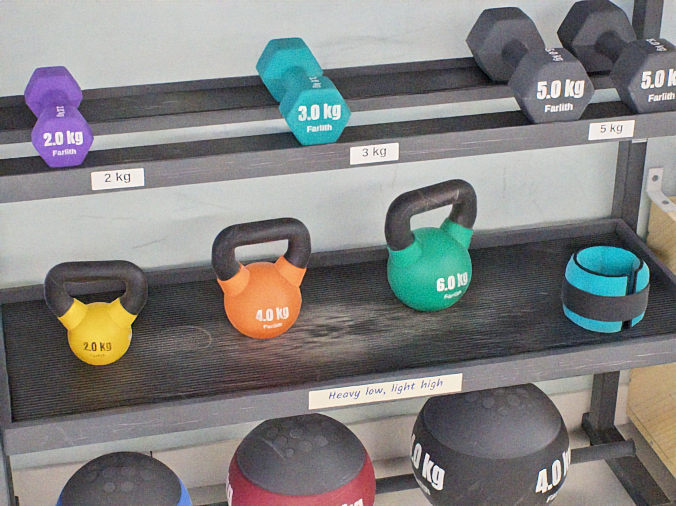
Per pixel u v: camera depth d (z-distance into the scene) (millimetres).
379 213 2174
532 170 2206
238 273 1873
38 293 2001
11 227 2034
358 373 1842
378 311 1980
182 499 1943
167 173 1682
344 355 1880
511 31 1905
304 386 1784
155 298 2008
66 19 1915
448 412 2005
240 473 1961
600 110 1850
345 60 2044
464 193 1945
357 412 2336
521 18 1907
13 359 1866
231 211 2110
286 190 2116
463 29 2067
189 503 1964
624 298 1898
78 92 1792
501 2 2063
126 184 1675
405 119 2111
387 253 2113
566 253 2134
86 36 1933
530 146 1789
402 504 2280
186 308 1984
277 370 1847
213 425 1771
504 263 2105
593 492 2311
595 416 2393
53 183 1652
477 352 1889
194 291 2026
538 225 2256
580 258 1955
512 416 1980
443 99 1918
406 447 2382
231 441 2291
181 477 2296
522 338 1920
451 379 1829
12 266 2062
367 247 2110
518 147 1785
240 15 1974
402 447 2380
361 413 2339
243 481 1951
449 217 1977
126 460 1938
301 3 1988
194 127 2033
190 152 1725
